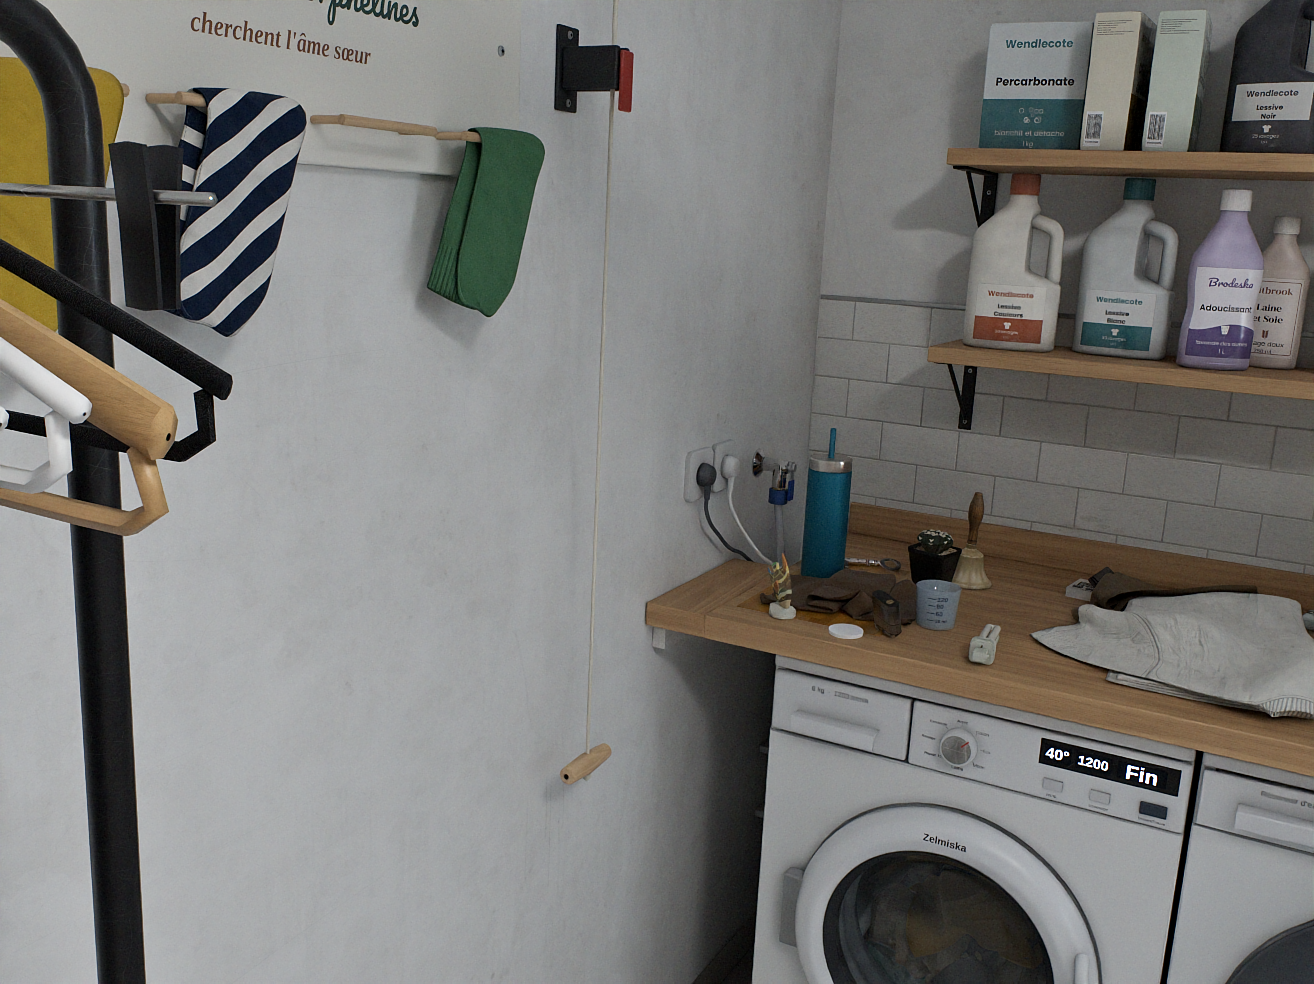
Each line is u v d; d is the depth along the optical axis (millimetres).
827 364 2366
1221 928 1594
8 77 816
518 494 1543
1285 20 1780
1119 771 1618
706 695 2159
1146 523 2131
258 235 1010
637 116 1662
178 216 474
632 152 1665
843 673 1792
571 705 1741
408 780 1429
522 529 1563
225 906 1198
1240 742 1505
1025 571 2172
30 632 966
